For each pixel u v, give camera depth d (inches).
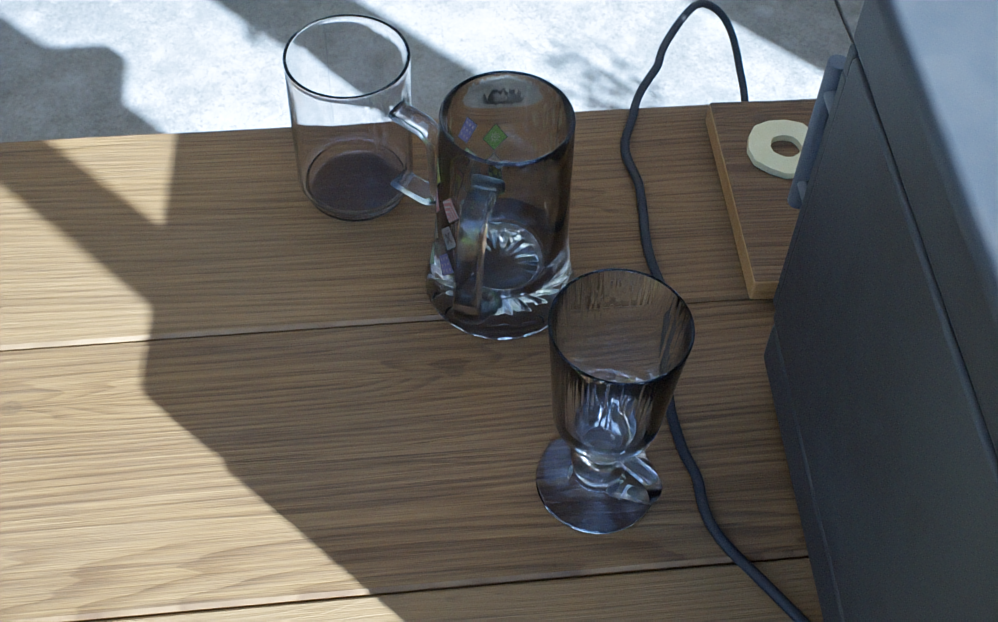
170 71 88.78
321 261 34.43
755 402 32.01
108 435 30.87
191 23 91.97
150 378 31.93
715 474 30.69
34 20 91.66
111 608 28.15
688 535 29.66
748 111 37.39
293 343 32.72
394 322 33.33
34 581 28.49
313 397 31.72
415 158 36.92
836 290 26.24
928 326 21.52
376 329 33.07
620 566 29.13
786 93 89.24
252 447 30.78
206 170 36.38
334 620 28.12
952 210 20.44
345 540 29.33
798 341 28.99
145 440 30.82
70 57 89.36
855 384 25.24
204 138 37.17
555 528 29.67
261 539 29.28
